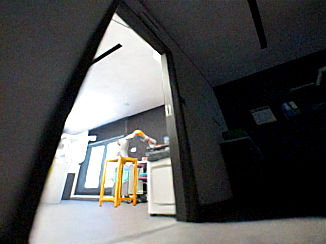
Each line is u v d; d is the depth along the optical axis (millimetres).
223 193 1379
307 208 941
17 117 412
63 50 647
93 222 938
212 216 1007
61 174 2851
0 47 445
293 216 764
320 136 2162
